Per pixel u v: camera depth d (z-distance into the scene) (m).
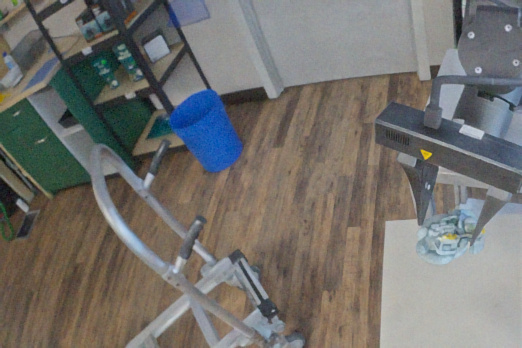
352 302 1.544
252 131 2.072
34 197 1.920
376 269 1.619
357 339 1.467
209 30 1.737
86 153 1.749
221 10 1.653
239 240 1.695
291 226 1.730
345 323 1.499
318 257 1.648
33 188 1.890
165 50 1.648
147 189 0.942
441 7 1.852
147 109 2.056
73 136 1.617
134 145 1.959
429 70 2.188
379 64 2.213
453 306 0.582
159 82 1.567
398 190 1.824
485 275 0.607
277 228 1.726
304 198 1.811
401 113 0.305
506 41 0.292
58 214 1.818
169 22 1.620
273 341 1.267
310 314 1.516
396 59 2.195
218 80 2.037
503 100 0.381
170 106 1.682
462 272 0.610
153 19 1.570
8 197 1.734
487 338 0.557
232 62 1.951
